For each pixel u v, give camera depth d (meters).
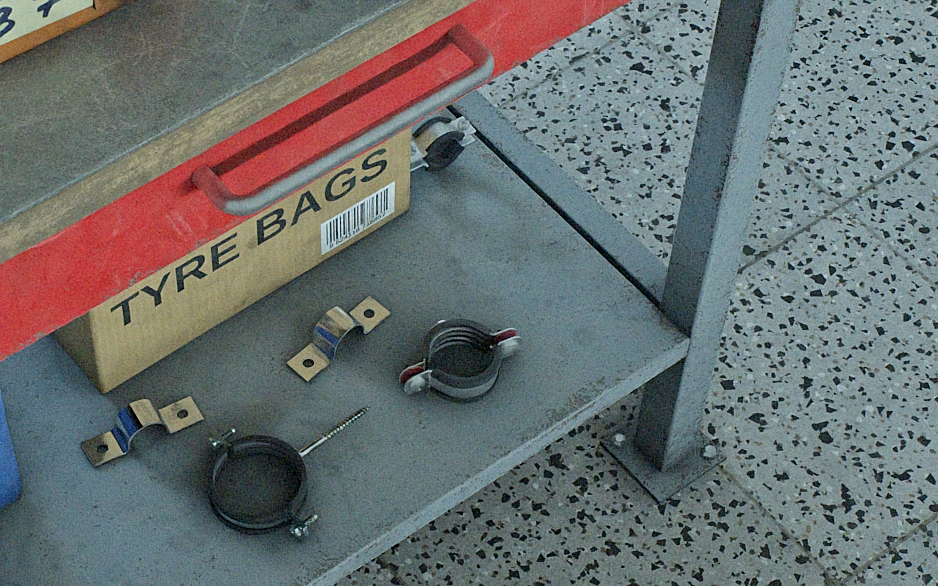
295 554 1.640
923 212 2.086
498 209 1.838
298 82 1.125
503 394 1.722
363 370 1.742
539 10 1.289
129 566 1.641
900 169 2.120
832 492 1.899
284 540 1.648
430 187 1.857
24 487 1.689
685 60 2.223
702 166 1.606
